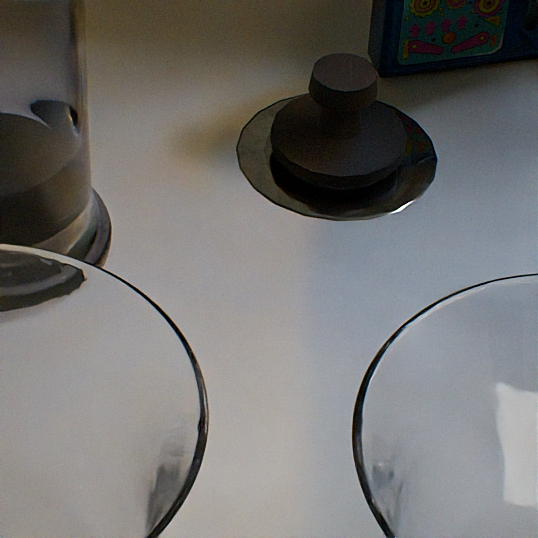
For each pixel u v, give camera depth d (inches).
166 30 24.22
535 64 24.07
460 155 22.37
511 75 23.83
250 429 18.50
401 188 21.78
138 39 24.02
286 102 23.04
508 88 23.59
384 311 20.03
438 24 23.15
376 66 23.52
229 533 17.39
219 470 18.03
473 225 21.30
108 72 23.38
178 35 24.14
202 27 24.33
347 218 21.27
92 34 24.06
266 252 20.71
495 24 23.46
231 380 19.04
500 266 20.74
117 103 22.85
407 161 22.21
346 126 21.61
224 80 23.37
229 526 17.46
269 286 20.25
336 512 17.67
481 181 21.98
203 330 19.63
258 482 17.93
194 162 21.97
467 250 20.93
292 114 22.18
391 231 21.13
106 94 22.99
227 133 22.47
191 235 20.88
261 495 17.80
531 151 22.52
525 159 22.38
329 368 19.27
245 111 22.85
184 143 22.26
